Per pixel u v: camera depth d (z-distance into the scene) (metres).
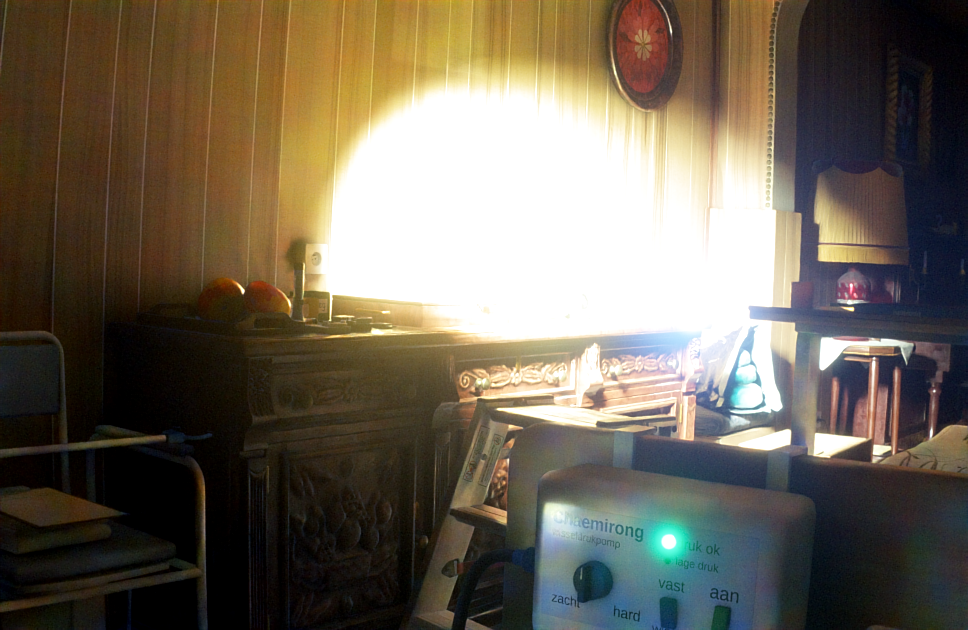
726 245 5.067
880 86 6.675
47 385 2.587
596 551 1.199
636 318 3.918
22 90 2.594
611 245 4.540
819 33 5.964
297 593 2.739
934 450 2.283
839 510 1.148
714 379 4.692
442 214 3.785
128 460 2.830
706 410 4.698
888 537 1.116
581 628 1.212
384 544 2.961
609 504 1.189
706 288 5.123
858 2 6.383
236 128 3.118
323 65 3.347
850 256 5.404
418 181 3.689
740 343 4.575
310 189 3.343
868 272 6.237
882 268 6.188
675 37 4.773
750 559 1.095
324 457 2.769
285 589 2.679
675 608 1.139
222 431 2.603
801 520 1.114
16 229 2.613
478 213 3.922
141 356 2.785
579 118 4.332
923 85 7.163
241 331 2.603
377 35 3.506
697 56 4.978
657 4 4.665
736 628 1.104
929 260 6.574
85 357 2.789
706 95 5.052
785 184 5.053
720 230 5.083
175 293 2.997
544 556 1.238
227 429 2.592
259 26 3.150
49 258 2.691
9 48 2.553
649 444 1.280
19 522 2.169
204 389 2.638
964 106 8.031
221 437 2.605
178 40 2.942
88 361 2.796
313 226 3.361
